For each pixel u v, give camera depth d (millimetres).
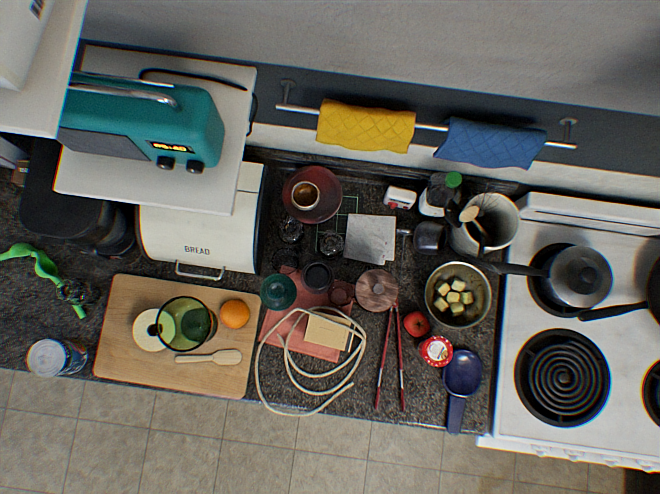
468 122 907
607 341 1308
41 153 1083
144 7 764
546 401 1275
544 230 1351
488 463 2130
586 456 1400
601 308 1249
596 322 1315
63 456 2117
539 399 1272
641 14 632
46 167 1078
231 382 1263
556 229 1352
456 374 1284
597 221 1290
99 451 2122
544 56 746
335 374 1287
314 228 1341
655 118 879
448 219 1092
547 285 1275
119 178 859
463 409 1258
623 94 818
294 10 721
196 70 890
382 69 845
